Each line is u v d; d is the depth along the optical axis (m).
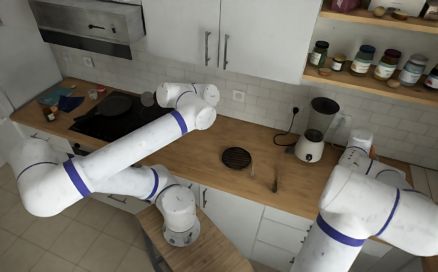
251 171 1.537
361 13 1.066
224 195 1.569
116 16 1.198
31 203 0.741
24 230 2.218
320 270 0.708
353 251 0.676
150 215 1.475
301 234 1.539
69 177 0.779
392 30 1.243
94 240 2.171
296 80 1.222
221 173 1.556
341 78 1.256
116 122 1.864
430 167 1.612
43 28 1.399
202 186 1.592
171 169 1.570
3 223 2.259
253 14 1.104
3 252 2.079
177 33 1.290
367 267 1.512
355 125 1.618
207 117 0.986
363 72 1.252
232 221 1.725
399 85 1.223
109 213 2.356
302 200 1.431
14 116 1.900
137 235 2.213
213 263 1.292
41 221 2.282
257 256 1.912
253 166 1.501
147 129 0.906
